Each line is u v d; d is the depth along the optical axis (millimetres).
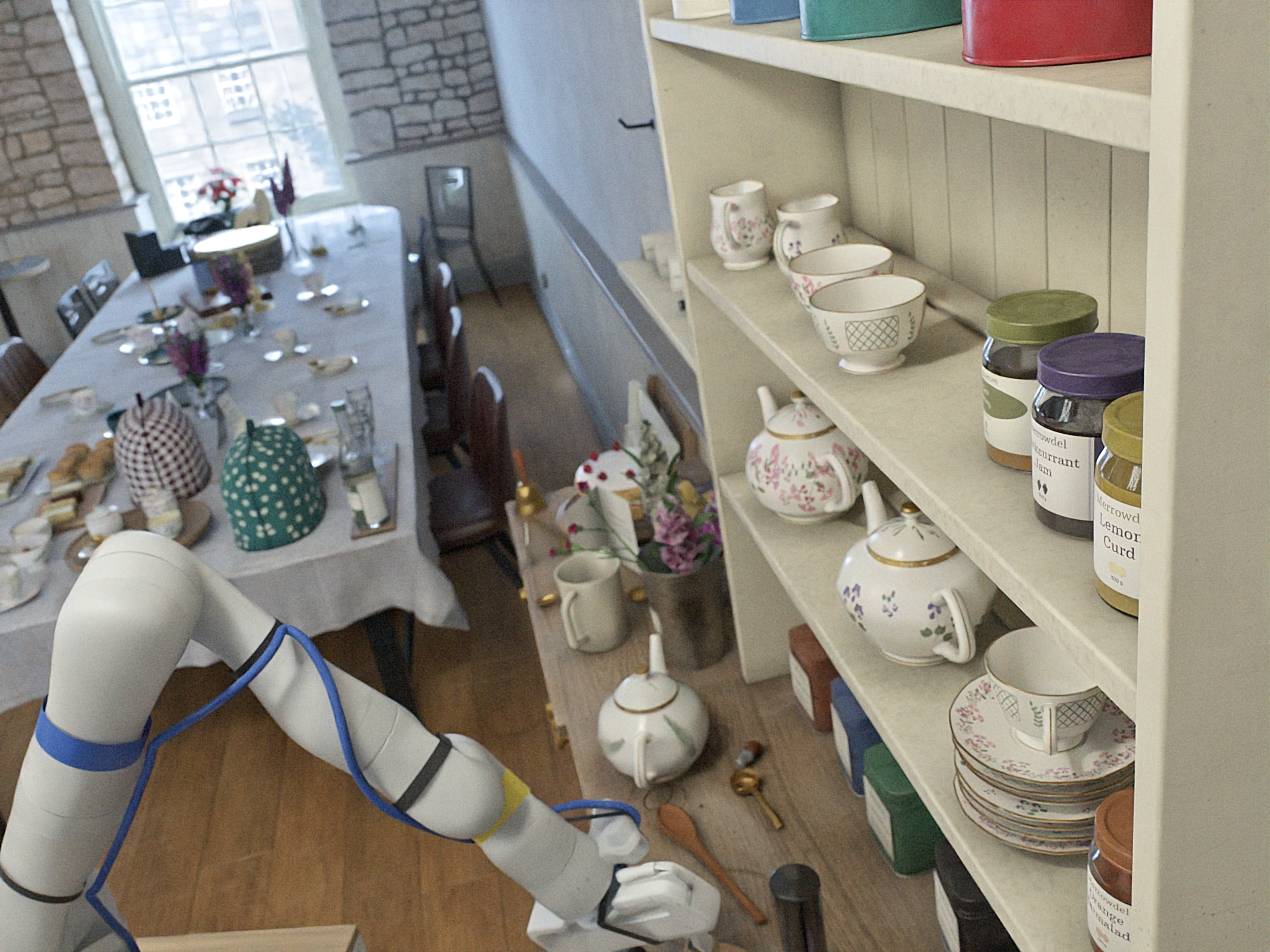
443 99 6900
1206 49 404
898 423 869
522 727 3153
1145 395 478
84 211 6727
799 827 1383
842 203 1395
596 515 2068
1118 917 722
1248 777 554
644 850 1063
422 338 6615
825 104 1343
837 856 1331
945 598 982
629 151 2916
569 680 1789
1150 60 507
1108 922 732
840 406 917
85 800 941
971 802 867
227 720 3421
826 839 1358
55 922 1031
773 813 1388
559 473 4621
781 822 1395
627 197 3119
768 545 1324
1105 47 521
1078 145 876
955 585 1017
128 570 859
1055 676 875
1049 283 968
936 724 998
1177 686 522
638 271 2150
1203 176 423
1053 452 666
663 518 1532
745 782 1466
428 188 7029
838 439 1315
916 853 1272
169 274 5666
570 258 4567
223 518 2872
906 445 833
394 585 2693
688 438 2639
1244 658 523
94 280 6864
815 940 1012
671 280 1997
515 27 4997
